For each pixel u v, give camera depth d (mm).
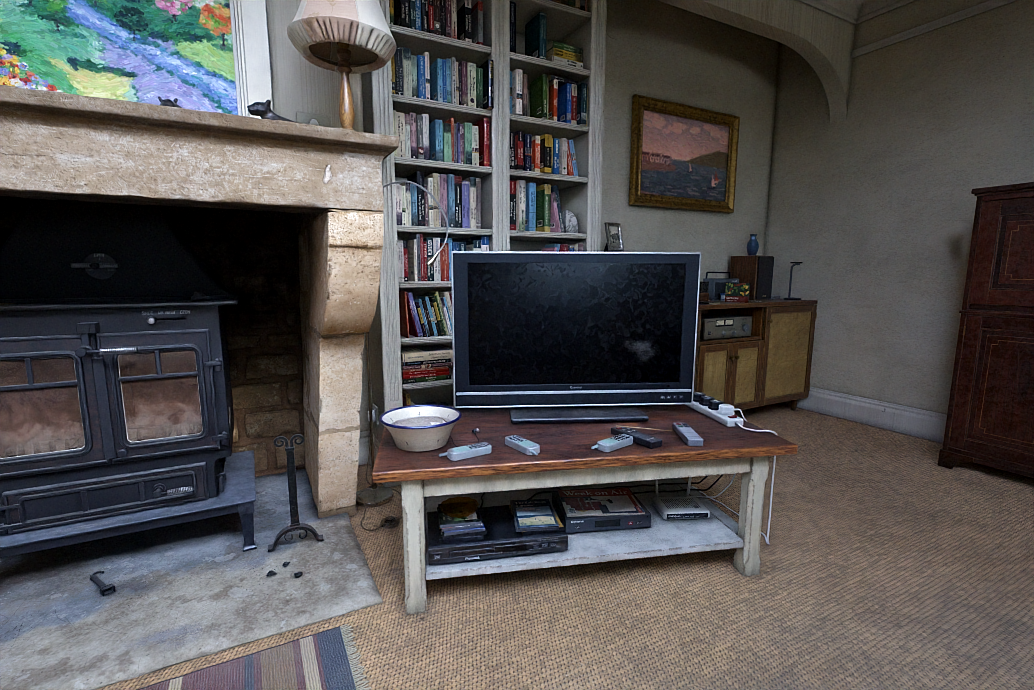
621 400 1889
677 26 3195
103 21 1460
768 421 3357
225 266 2201
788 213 3688
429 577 1459
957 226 2817
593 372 1870
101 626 1377
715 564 1709
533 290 1808
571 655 1302
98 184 1186
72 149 1155
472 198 2379
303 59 1755
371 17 1452
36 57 1401
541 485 1477
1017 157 2579
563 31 2660
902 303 3083
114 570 1637
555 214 2595
